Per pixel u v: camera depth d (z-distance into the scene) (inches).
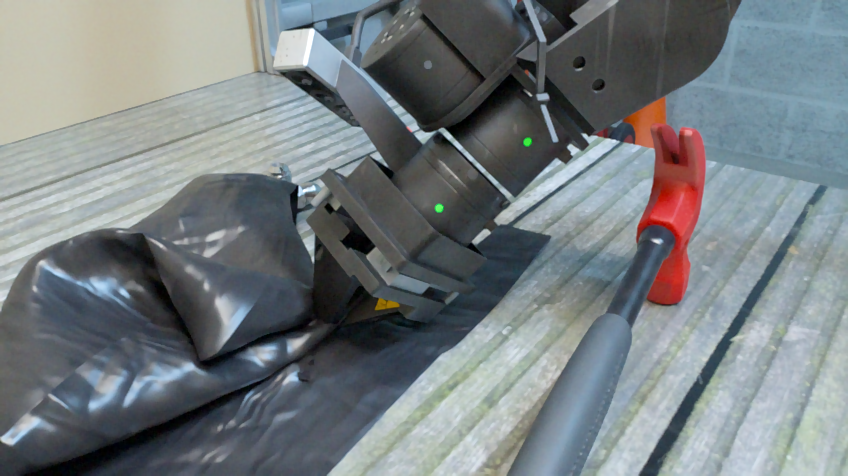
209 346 13.18
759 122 106.83
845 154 101.43
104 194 23.93
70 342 12.74
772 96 104.29
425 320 16.04
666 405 14.42
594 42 12.50
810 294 17.95
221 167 25.89
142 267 14.75
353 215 13.69
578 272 19.05
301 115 31.00
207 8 33.94
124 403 12.36
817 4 96.24
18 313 13.12
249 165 26.02
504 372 15.41
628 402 14.52
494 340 16.43
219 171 25.56
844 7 94.50
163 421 13.03
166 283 13.78
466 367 15.58
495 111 13.97
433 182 14.22
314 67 16.05
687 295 17.99
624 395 14.70
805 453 13.22
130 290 14.60
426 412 14.34
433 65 13.06
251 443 13.36
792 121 103.98
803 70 100.45
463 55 13.17
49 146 28.04
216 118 30.80
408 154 15.48
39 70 28.47
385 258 13.63
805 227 21.15
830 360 15.62
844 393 14.67
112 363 12.63
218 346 13.19
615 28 12.41
